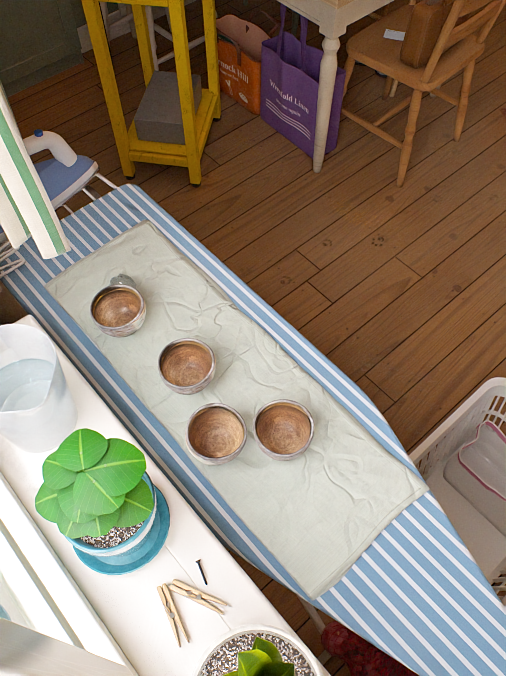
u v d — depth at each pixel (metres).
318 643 1.548
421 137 2.600
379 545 0.847
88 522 0.606
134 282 1.097
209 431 0.922
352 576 0.825
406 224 2.328
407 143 2.276
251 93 2.595
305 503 0.877
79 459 0.598
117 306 1.042
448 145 2.572
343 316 2.097
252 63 2.481
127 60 2.910
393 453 0.921
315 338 2.048
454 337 2.048
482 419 1.772
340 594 0.813
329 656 1.512
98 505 0.585
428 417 1.889
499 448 1.736
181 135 2.316
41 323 1.054
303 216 2.352
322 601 0.808
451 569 0.829
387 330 2.065
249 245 2.273
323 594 0.813
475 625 0.791
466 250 2.256
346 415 0.951
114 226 1.174
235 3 3.180
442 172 2.483
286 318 2.093
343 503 0.877
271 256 2.244
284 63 2.300
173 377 0.971
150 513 0.674
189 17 3.110
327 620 1.577
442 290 2.156
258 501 0.879
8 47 2.591
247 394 0.973
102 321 1.021
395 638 0.784
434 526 0.861
